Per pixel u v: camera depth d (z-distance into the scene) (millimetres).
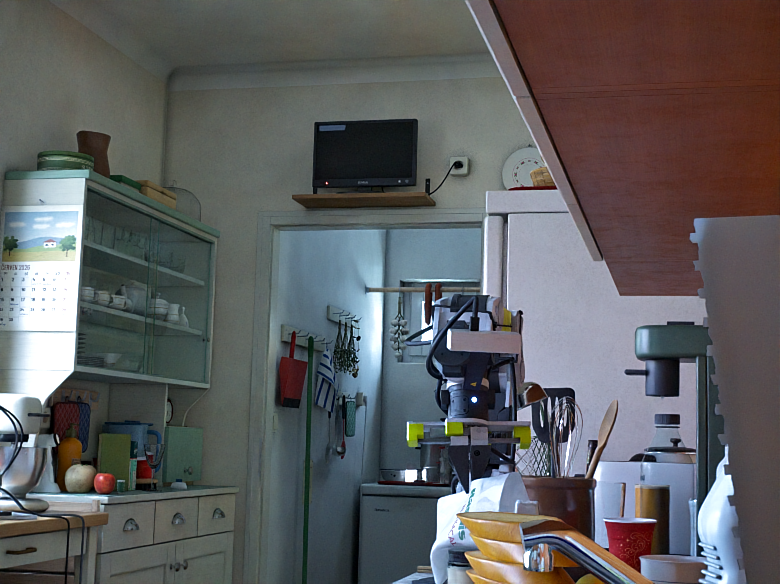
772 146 1277
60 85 4545
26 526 3292
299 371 5559
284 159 5312
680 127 1212
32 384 4046
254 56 5274
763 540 124
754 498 125
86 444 4636
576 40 963
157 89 5380
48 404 4419
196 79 5456
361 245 6884
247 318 5259
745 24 916
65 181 4113
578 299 3198
